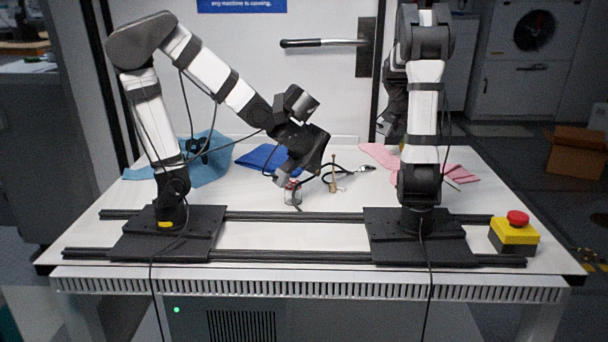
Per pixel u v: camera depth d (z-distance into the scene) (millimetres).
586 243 1984
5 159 1709
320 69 1372
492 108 3611
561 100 3553
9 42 2301
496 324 1522
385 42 1322
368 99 1410
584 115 3601
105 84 1435
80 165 1705
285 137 807
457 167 1144
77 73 1384
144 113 706
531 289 728
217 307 988
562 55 3386
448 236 795
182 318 1009
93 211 955
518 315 1562
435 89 738
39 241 1899
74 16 1301
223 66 717
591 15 3237
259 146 1284
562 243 1984
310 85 1398
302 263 771
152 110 708
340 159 1223
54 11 1297
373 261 743
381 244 785
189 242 795
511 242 772
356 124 1454
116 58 636
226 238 851
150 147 734
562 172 2672
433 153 757
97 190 1593
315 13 1293
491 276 742
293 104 795
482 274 747
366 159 1221
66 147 1670
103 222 911
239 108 747
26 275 1793
